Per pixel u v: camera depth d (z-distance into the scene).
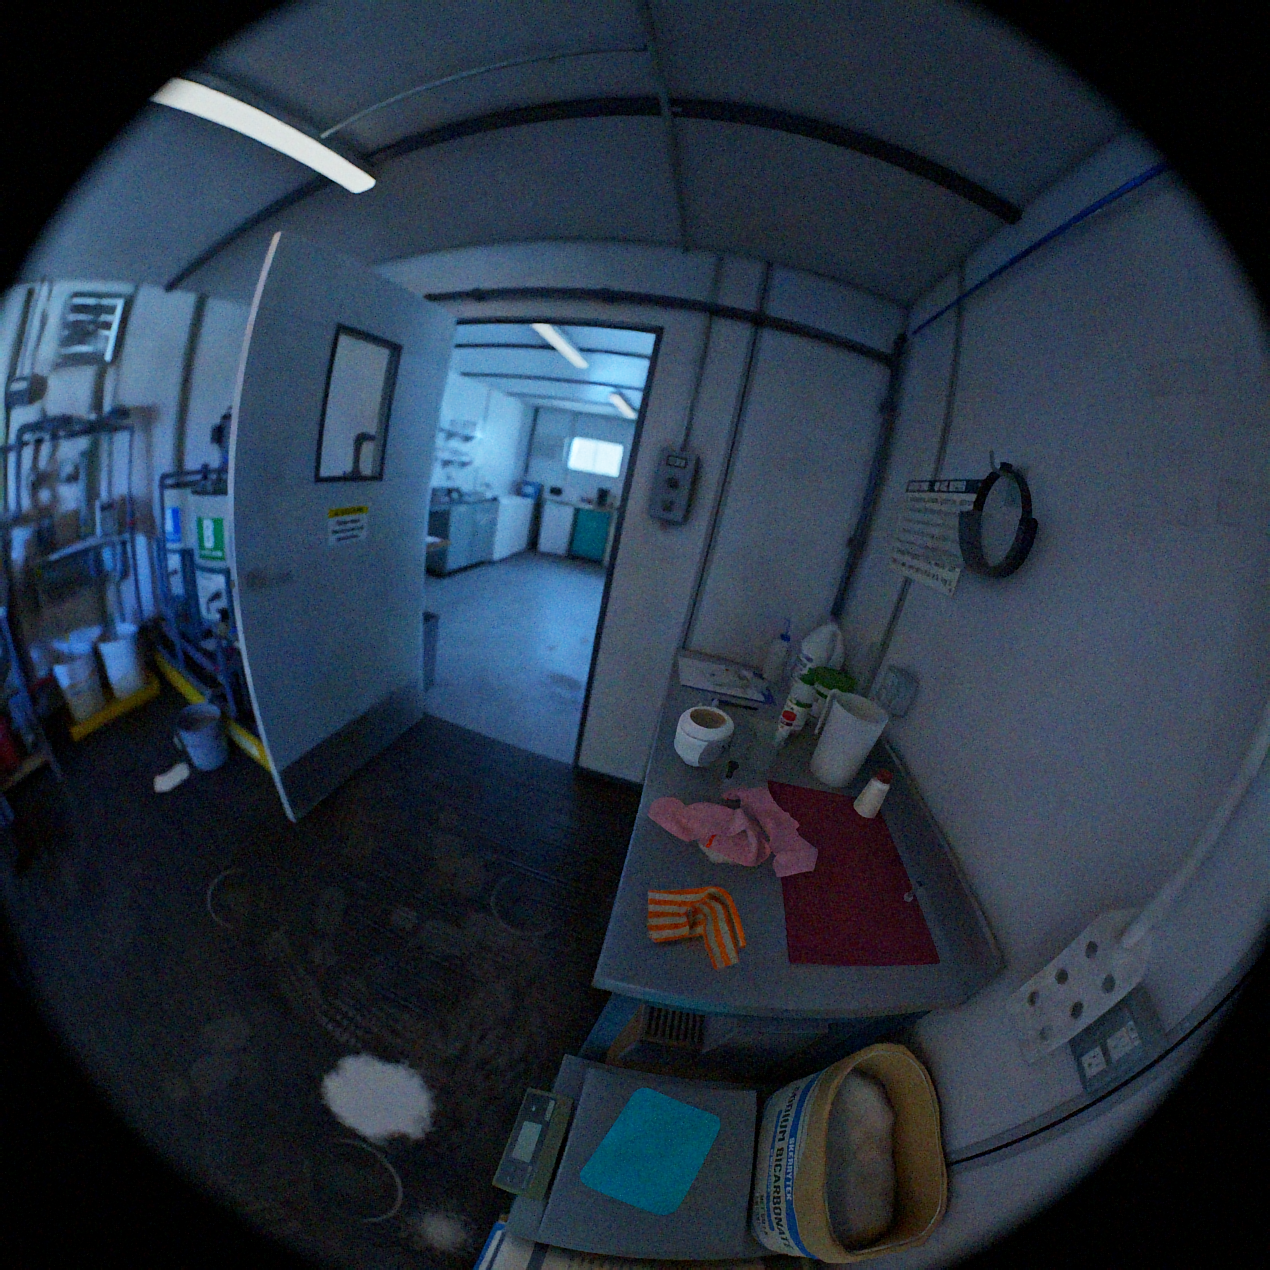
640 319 1.318
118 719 1.031
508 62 0.286
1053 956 0.239
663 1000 0.396
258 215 0.613
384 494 1.399
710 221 0.979
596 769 1.976
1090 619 0.375
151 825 0.766
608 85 0.404
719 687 1.261
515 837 1.518
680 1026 0.674
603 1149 0.304
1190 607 0.180
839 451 1.344
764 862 0.630
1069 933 0.235
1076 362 0.356
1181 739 0.170
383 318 1.030
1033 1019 0.182
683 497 1.455
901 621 1.032
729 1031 0.570
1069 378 0.386
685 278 1.231
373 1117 0.395
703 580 1.593
